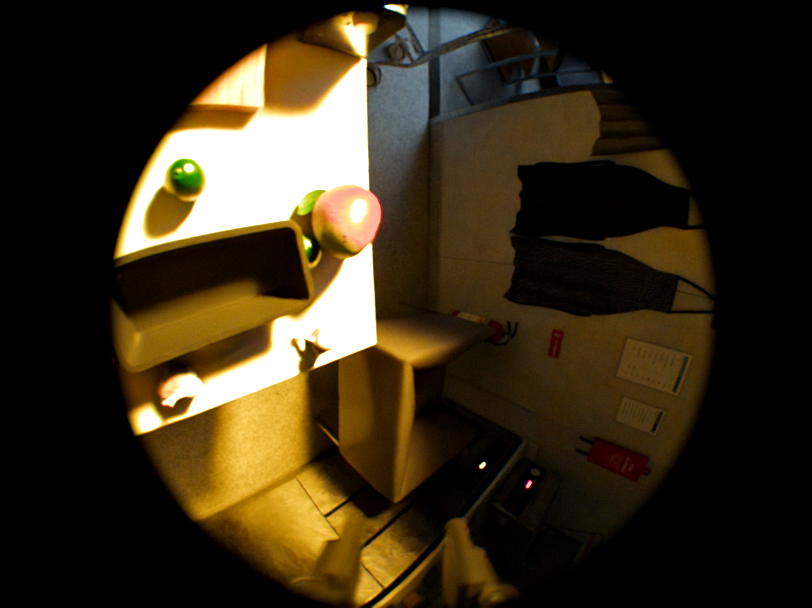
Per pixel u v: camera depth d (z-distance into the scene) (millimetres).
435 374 1468
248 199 363
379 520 1216
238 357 403
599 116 1025
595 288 1217
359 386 1104
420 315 1479
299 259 375
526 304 1459
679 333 1013
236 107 300
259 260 395
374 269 1618
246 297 392
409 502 1317
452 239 1762
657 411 1126
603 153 1047
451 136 1576
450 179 1661
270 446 1366
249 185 359
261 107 339
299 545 1070
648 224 993
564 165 1158
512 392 1712
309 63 364
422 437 1299
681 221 905
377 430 1056
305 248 385
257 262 393
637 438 1217
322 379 1525
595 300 1206
